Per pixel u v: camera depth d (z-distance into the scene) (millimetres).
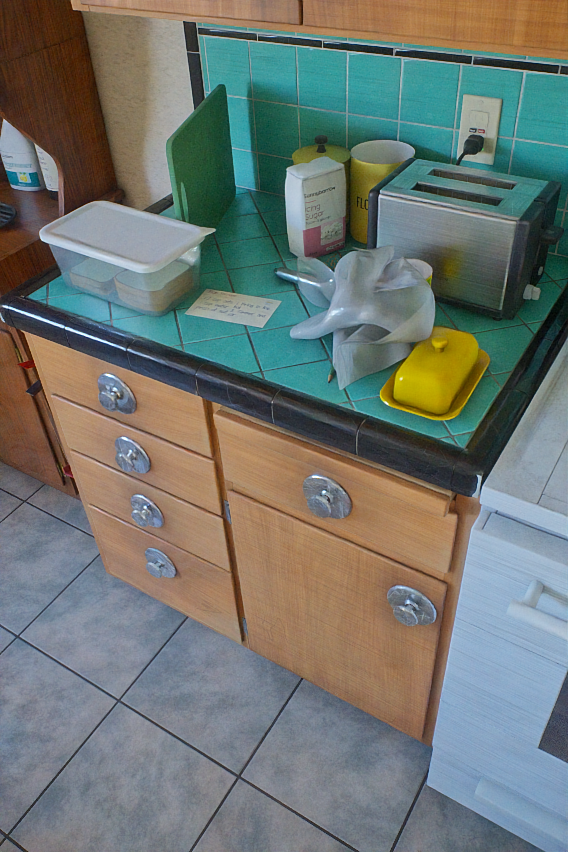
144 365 1193
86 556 2049
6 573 2017
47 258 1700
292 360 1151
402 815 1495
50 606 1927
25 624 1889
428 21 950
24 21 1507
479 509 1017
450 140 1338
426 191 1212
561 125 1222
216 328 1231
